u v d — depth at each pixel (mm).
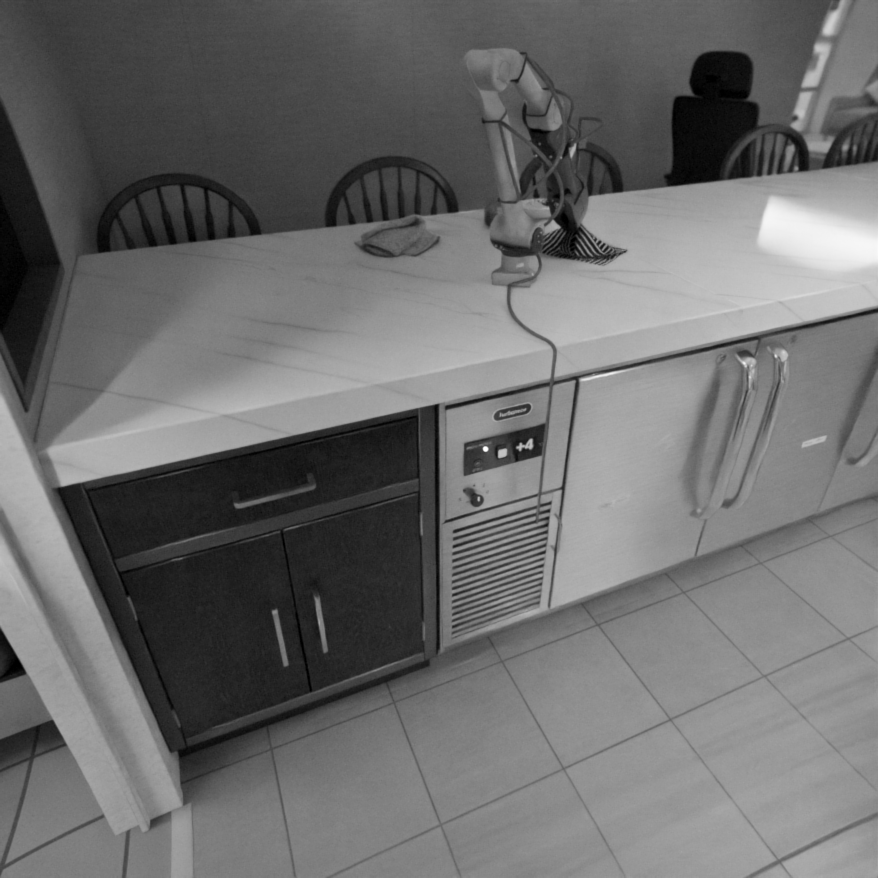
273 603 1212
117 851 1281
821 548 1975
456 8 2699
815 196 2067
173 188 2625
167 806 1322
